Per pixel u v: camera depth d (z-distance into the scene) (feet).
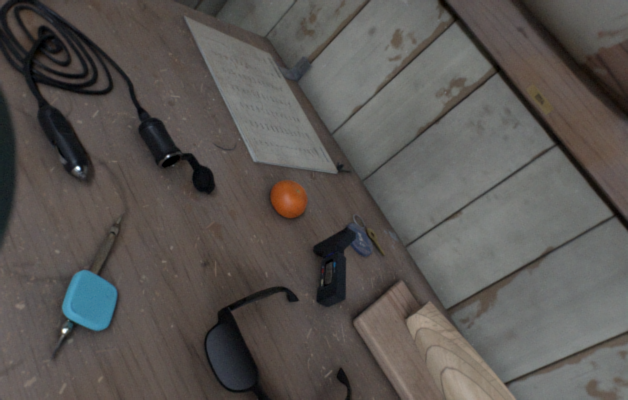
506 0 2.216
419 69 2.537
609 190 2.032
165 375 1.098
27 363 0.905
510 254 2.331
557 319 2.231
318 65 2.896
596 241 2.122
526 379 2.326
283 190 1.827
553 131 2.146
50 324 0.979
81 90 1.453
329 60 2.850
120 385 1.008
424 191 2.564
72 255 1.110
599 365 2.147
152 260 1.275
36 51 1.437
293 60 2.996
